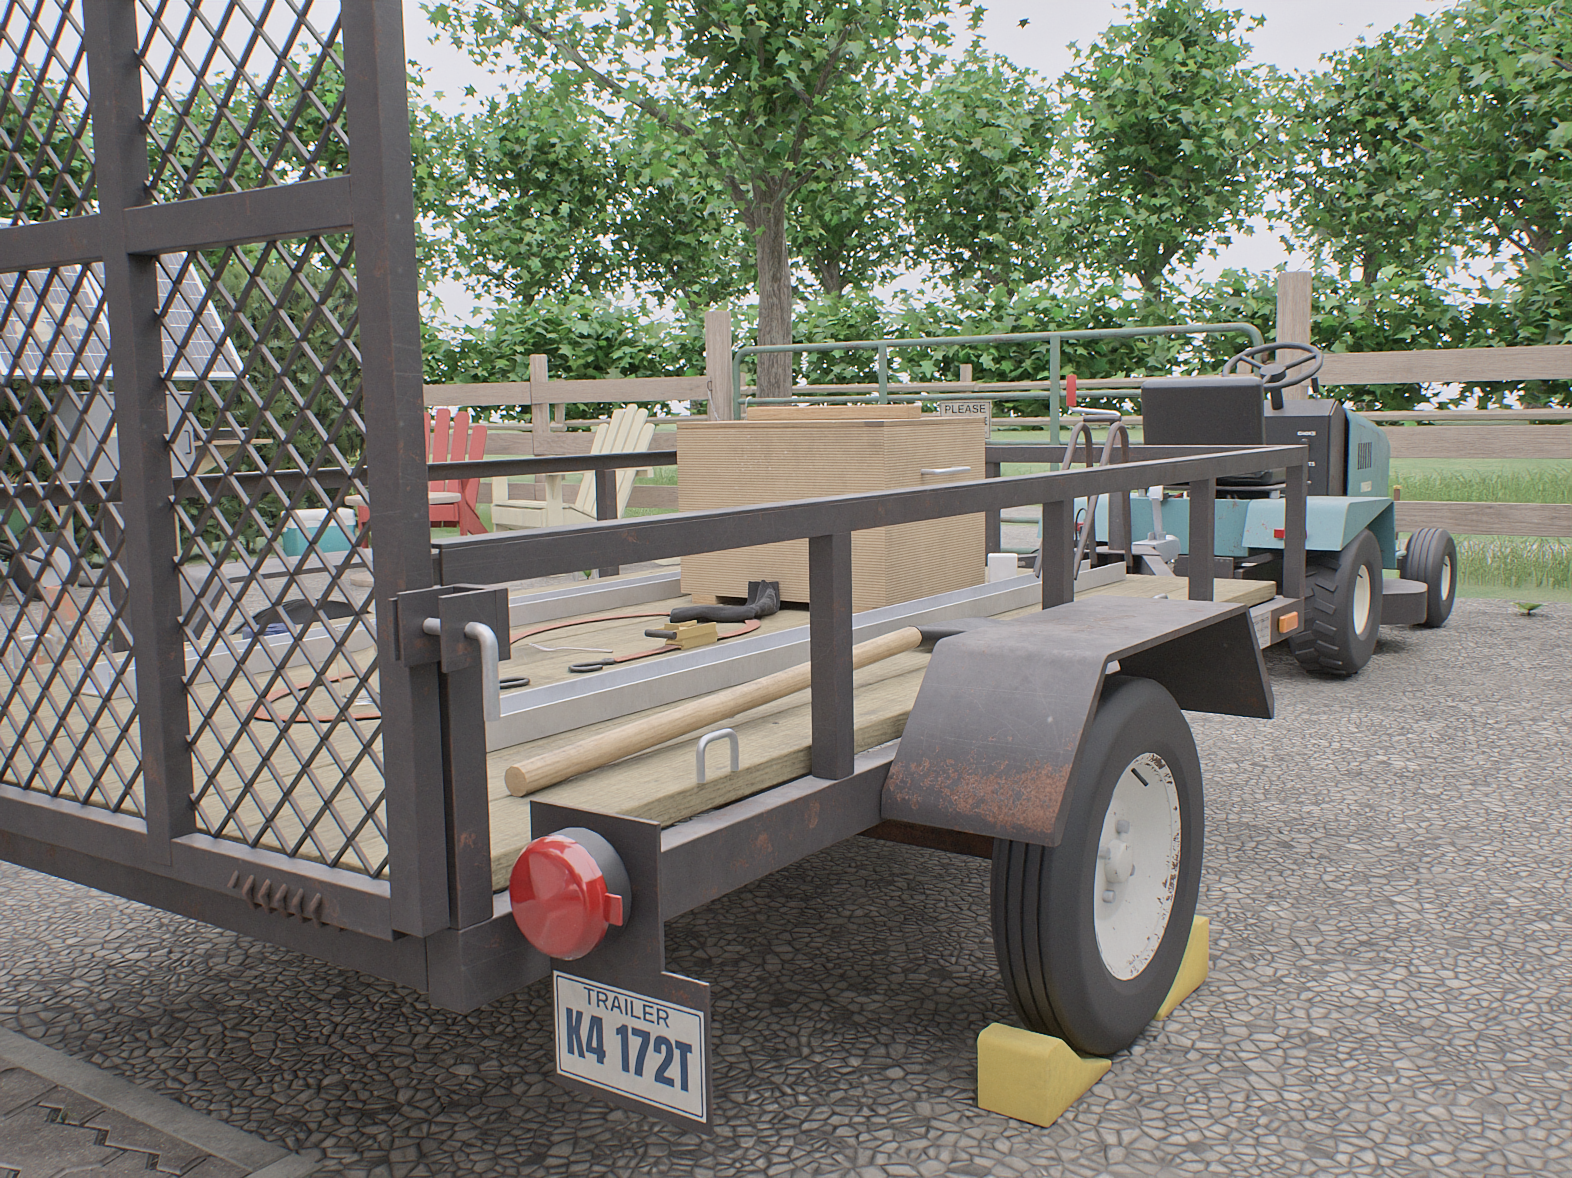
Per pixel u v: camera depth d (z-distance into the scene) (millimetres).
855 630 2391
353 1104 1945
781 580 2895
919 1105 1905
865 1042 2096
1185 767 2137
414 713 1194
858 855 2967
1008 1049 1855
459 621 1152
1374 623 4811
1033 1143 1808
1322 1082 1963
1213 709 2344
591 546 1351
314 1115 1918
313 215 1193
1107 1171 1744
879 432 2726
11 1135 1880
